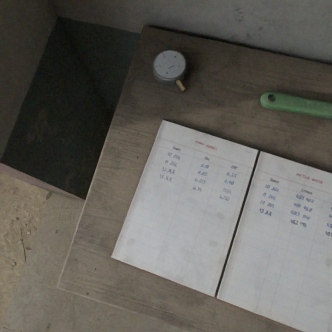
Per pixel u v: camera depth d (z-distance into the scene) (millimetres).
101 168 584
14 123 668
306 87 598
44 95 758
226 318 513
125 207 564
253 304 505
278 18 549
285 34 581
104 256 547
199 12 589
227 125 589
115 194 571
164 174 563
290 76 605
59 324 1320
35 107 733
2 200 1466
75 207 1432
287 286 508
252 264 519
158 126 597
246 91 603
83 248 552
